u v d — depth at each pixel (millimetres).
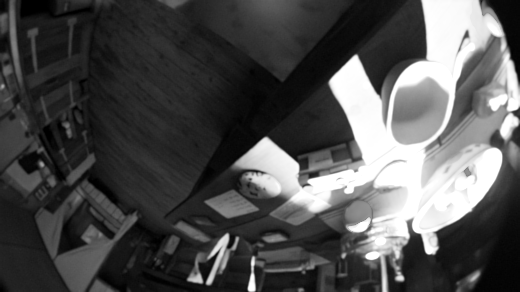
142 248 4429
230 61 988
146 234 4845
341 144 261
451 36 87
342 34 391
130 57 1157
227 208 490
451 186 155
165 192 2269
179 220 700
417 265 1018
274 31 326
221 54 976
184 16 882
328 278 1213
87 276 1708
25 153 1157
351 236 313
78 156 2004
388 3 272
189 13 345
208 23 351
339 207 356
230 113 1200
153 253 3577
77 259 1795
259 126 1192
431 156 202
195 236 734
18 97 775
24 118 862
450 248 651
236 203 458
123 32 1035
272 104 1071
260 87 1030
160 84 1228
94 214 3894
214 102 1186
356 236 298
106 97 1529
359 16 338
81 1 723
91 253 2107
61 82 1037
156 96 1308
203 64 1045
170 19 910
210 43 953
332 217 387
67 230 3074
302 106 254
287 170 336
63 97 1168
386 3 275
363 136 245
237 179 396
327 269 1291
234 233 603
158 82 1223
